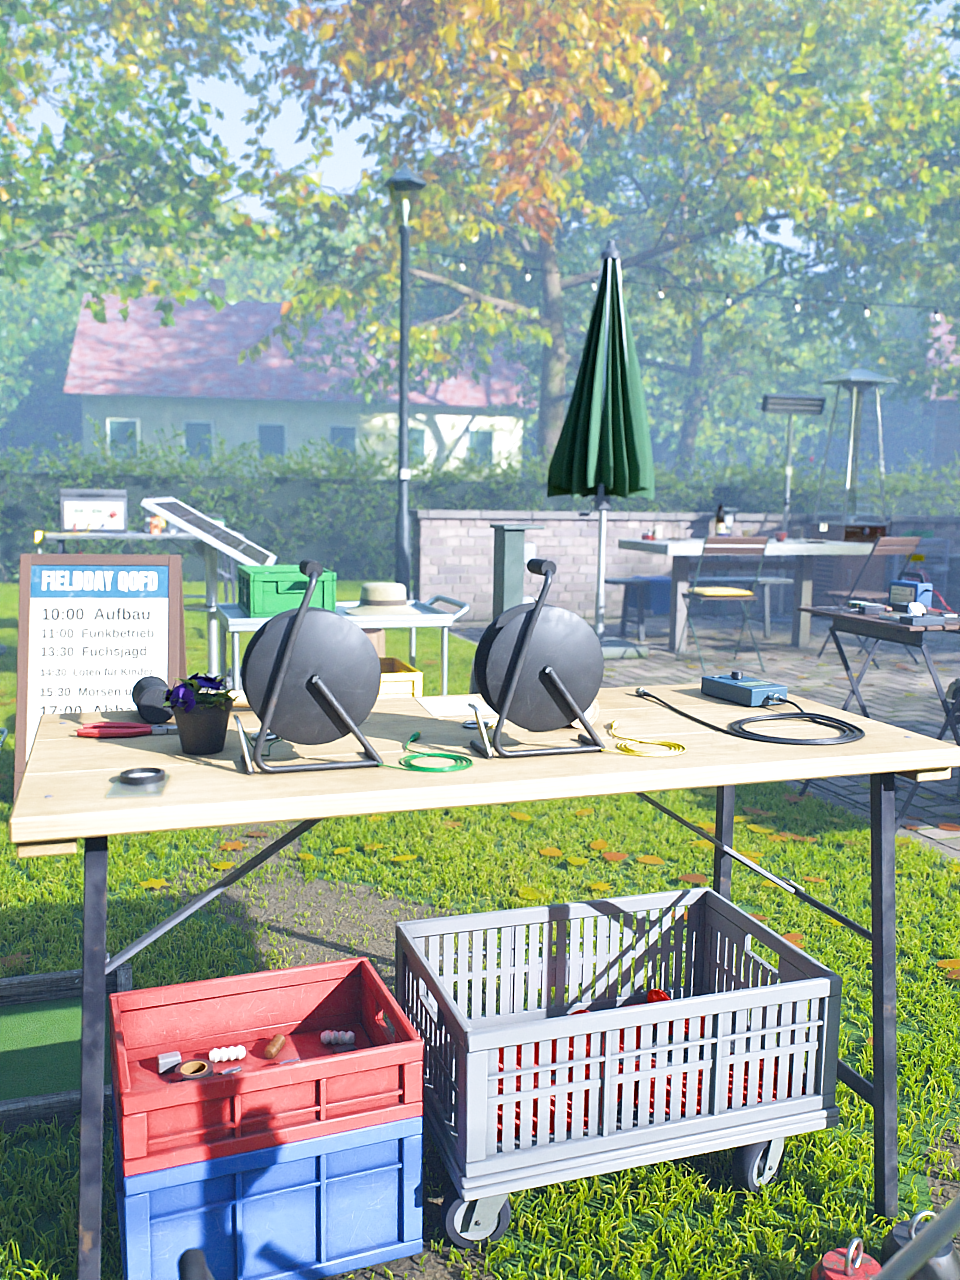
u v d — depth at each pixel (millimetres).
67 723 1603
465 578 9005
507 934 1891
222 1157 1422
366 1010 1744
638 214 37962
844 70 33167
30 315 46400
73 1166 1750
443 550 8914
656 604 8049
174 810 1197
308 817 1247
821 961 2540
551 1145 1531
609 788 1367
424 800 1289
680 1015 1565
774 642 8111
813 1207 1680
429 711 1730
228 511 11752
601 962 1960
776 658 7315
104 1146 1804
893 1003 1609
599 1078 1547
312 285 18604
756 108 19329
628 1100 1568
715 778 1415
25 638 3486
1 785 3863
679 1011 1564
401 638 7751
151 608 3559
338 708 1352
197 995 1674
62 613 3515
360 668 1369
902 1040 2201
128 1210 1383
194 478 11837
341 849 3239
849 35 36603
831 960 2542
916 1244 885
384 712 1720
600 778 1361
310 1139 1465
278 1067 1435
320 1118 1467
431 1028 1671
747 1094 1635
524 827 3551
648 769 1394
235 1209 1442
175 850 3270
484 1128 1488
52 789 1257
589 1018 1517
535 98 15368
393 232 17741
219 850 3276
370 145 18769
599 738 1478
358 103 18140
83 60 20525
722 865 2024
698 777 1407
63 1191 1688
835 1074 1673
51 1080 2001
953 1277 1462
